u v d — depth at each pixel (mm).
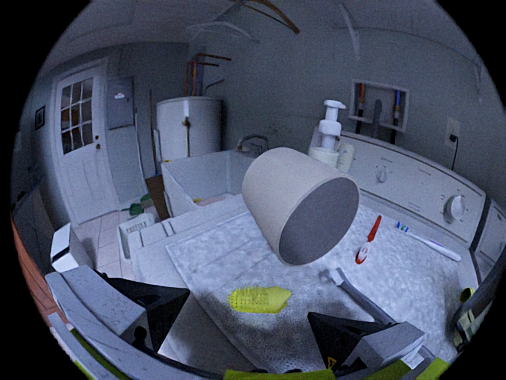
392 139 431
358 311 106
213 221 237
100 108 983
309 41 538
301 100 705
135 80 1188
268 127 913
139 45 948
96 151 1161
